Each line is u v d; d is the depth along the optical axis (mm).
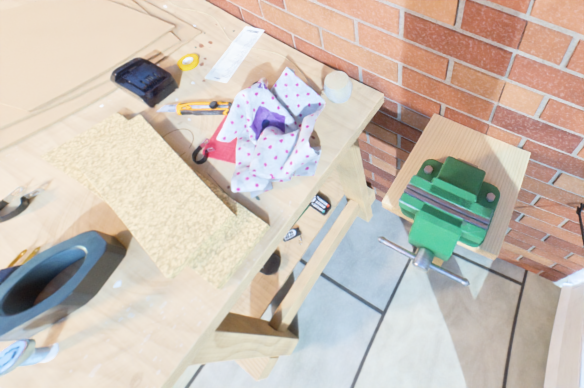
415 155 662
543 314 1055
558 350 940
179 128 613
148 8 872
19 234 464
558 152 665
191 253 432
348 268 1106
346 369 899
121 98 644
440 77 677
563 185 725
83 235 432
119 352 385
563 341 943
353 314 997
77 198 498
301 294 885
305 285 894
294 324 958
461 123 737
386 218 1283
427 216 455
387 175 1104
